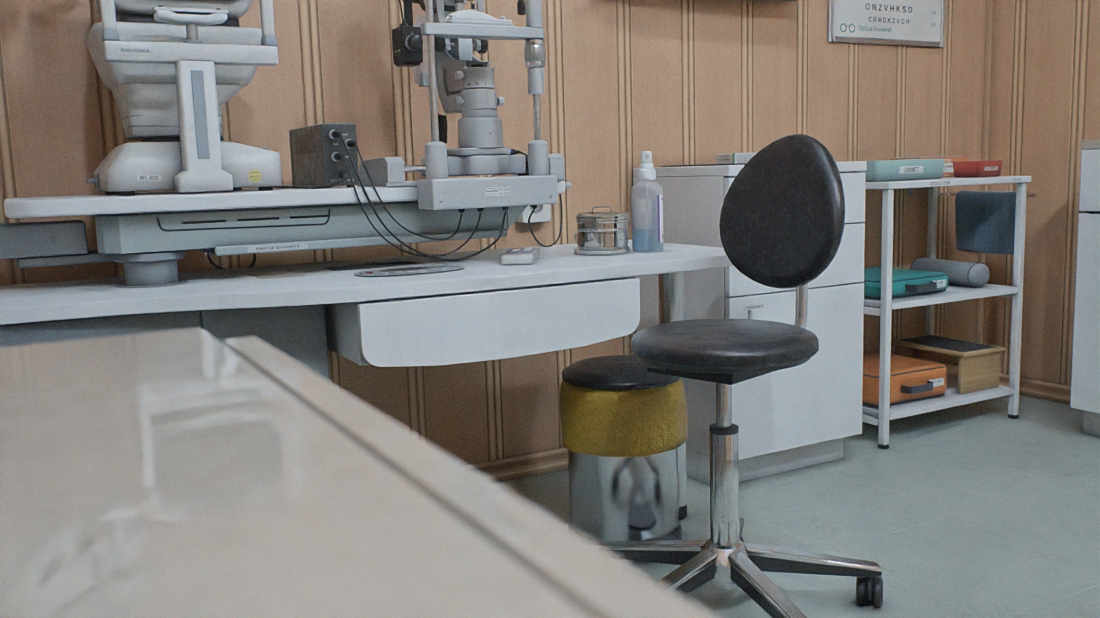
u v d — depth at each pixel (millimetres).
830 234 1729
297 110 2244
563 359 2666
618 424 2003
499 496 231
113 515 219
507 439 2605
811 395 2535
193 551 196
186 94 1659
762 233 1836
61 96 2007
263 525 210
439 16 2023
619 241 2055
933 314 3306
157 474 248
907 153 3229
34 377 378
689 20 2748
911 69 3196
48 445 279
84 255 1739
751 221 1849
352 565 187
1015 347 3027
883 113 3156
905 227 3262
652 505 2054
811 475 2569
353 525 208
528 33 1886
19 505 227
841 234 1735
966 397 2944
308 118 2258
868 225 3177
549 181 1923
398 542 198
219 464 255
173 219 1699
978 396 2960
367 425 300
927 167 2840
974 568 1959
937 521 2218
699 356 1565
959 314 3442
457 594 172
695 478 2560
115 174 1669
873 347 3248
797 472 2597
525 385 2615
